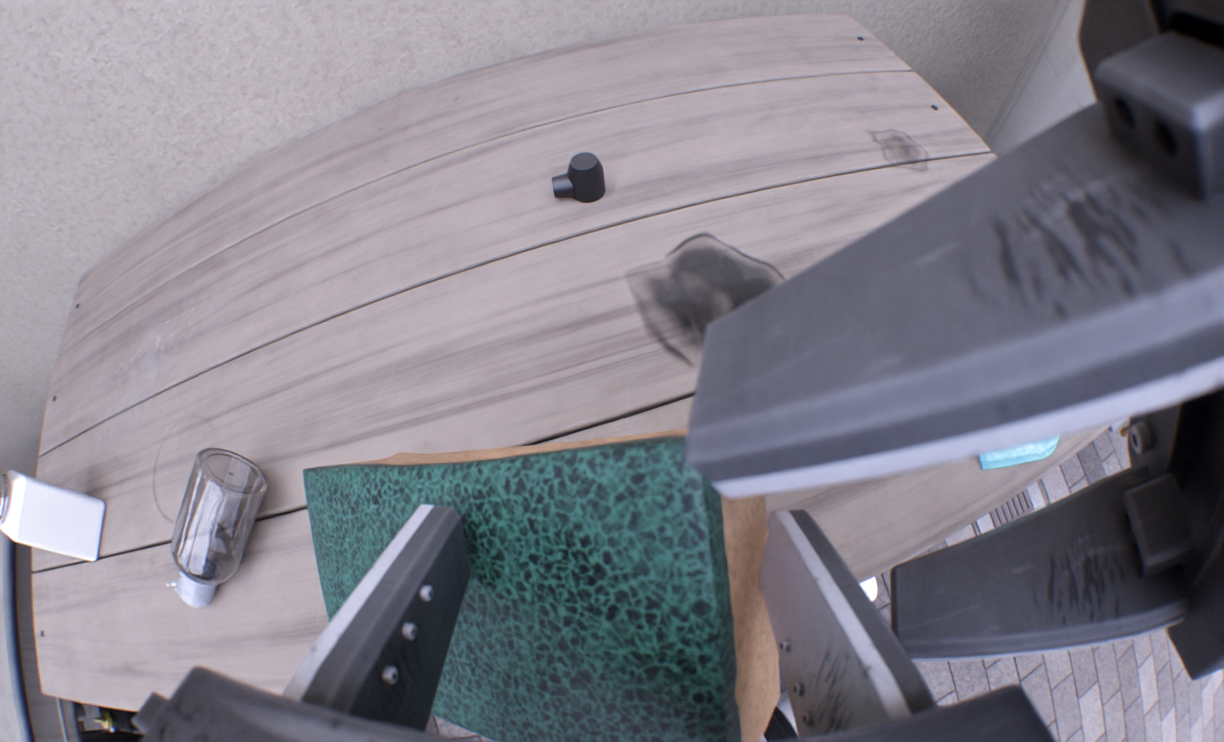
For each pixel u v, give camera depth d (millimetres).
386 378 294
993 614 63
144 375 320
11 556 325
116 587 241
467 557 100
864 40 426
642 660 81
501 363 292
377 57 389
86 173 315
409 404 286
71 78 222
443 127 395
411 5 353
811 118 366
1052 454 234
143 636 226
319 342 311
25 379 482
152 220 419
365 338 308
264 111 385
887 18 472
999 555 70
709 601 75
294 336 316
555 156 363
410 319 311
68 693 195
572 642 89
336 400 291
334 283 332
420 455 166
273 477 272
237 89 348
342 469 135
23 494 183
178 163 380
